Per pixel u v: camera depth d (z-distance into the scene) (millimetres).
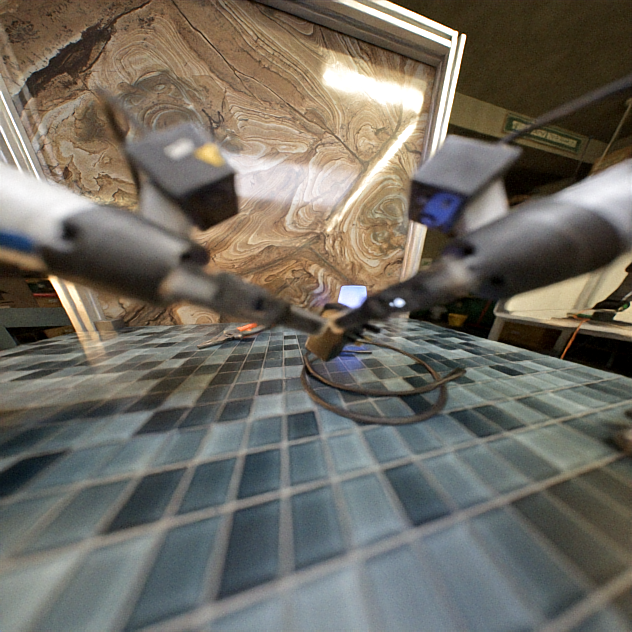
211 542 82
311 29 372
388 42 398
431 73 445
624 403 183
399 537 84
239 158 415
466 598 68
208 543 82
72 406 171
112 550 79
